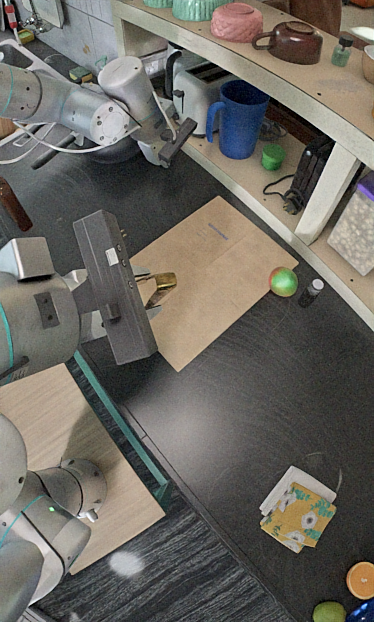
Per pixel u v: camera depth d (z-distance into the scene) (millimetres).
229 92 791
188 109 856
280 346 762
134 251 851
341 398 717
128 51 846
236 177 883
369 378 733
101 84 576
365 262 736
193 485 653
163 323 776
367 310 753
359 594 520
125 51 845
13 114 538
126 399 717
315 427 694
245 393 723
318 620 509
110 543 747
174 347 755
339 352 756
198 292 805
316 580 572
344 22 3119
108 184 937
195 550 1277
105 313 245
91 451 833
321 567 583
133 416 708
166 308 789
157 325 774
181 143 724
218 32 575
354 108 499
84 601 1179
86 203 911
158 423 699
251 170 894
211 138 823
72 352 301
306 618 542
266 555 597
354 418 700
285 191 868
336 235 761
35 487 478
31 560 370
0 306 232
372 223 643
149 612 1169
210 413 707
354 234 708
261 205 855
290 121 1083
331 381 731
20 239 257
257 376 736
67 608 1163
